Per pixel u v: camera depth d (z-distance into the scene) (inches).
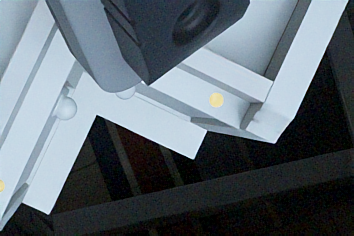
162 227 47.79
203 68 4.31
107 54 3.82
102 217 42.77
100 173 49.82
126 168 49.53
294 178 41.90
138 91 6.68
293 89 4.35
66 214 43.15
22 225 39.46
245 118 4.65
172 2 3.35
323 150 47.96
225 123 4.79
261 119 4.43
